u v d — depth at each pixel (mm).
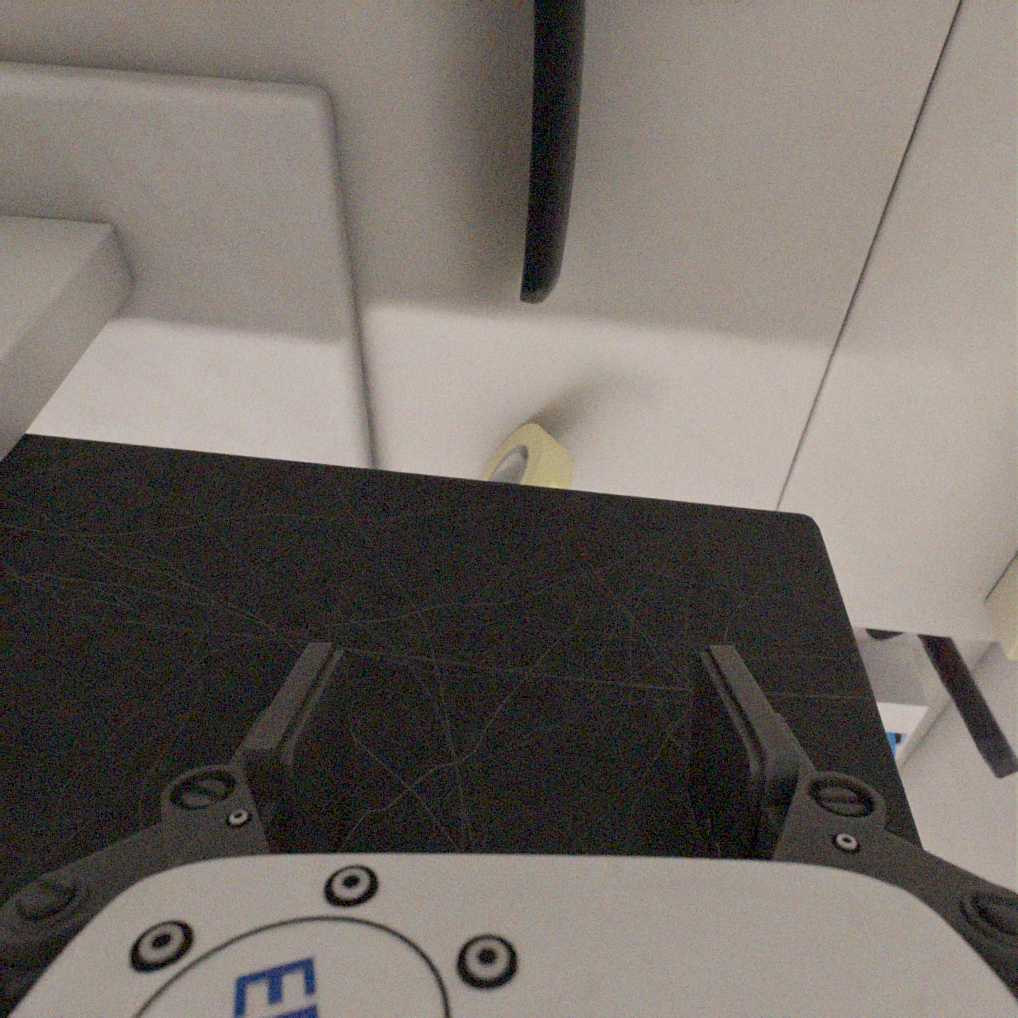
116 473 237
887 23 239
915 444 341
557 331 322
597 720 180
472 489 239
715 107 260
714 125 263
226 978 68
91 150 273
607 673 190
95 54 269
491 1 246
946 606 407
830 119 258
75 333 271
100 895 98
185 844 99
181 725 174
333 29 256
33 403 252
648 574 216
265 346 321
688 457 359
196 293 307
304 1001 65
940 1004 66
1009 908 93
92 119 266
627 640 198
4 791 161
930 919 77
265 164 270
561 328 321
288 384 332
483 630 198
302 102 257
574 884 80
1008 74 244
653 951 70
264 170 271
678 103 260
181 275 302
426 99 267
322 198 276
